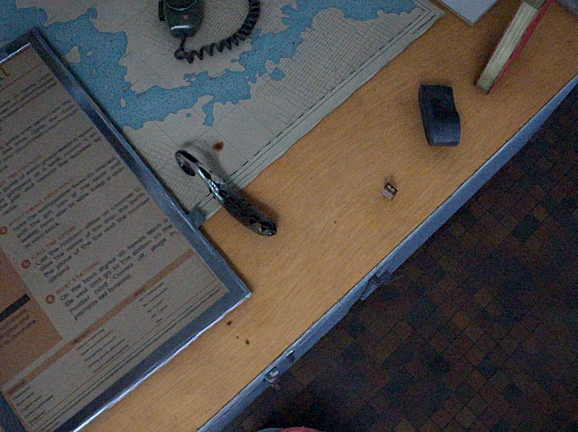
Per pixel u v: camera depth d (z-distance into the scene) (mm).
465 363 1799
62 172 890
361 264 862
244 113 940
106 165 896
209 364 804
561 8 1048
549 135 2095
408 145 934
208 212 879
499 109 964
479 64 995
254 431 1710
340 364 1787
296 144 928
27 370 785
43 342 799
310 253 865
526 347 1821
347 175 912
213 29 996
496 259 1922
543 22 1034
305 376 1771
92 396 777
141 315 817
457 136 887
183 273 840
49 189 879
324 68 974
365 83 972
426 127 924
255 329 824
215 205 884
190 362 804
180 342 798
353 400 1750
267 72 969
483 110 962
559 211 1990
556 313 1863
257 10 1004
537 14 775
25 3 1009
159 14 974
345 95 957
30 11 1003
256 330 823
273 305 836
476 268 1909
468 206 1985
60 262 840
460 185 912
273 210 887
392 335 1823
